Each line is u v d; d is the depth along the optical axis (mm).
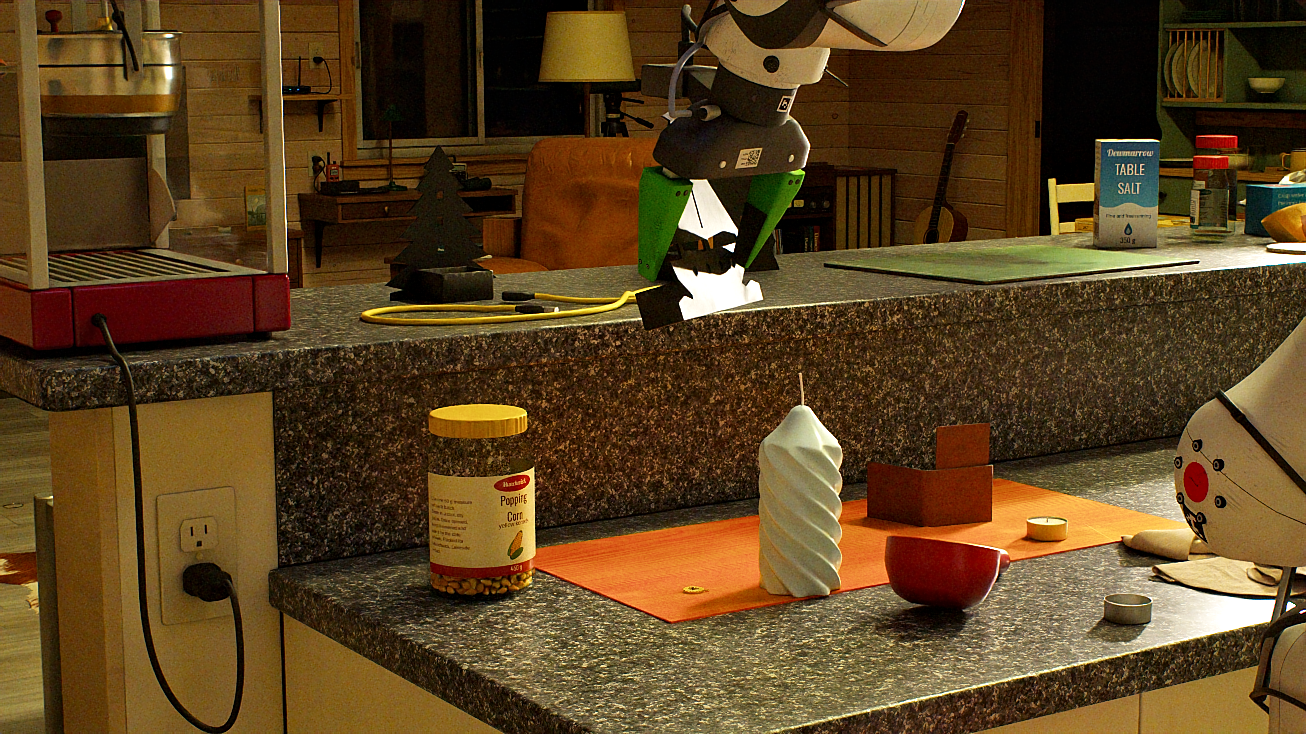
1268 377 1206
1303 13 8537
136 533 1731
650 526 2011
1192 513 1219
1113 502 2104
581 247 7803
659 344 2013
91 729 1838
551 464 2003
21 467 7021
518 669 1548
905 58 10663
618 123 9579
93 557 1791
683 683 1511
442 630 1653
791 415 1743
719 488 2115
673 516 2053
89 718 1840
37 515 4031
